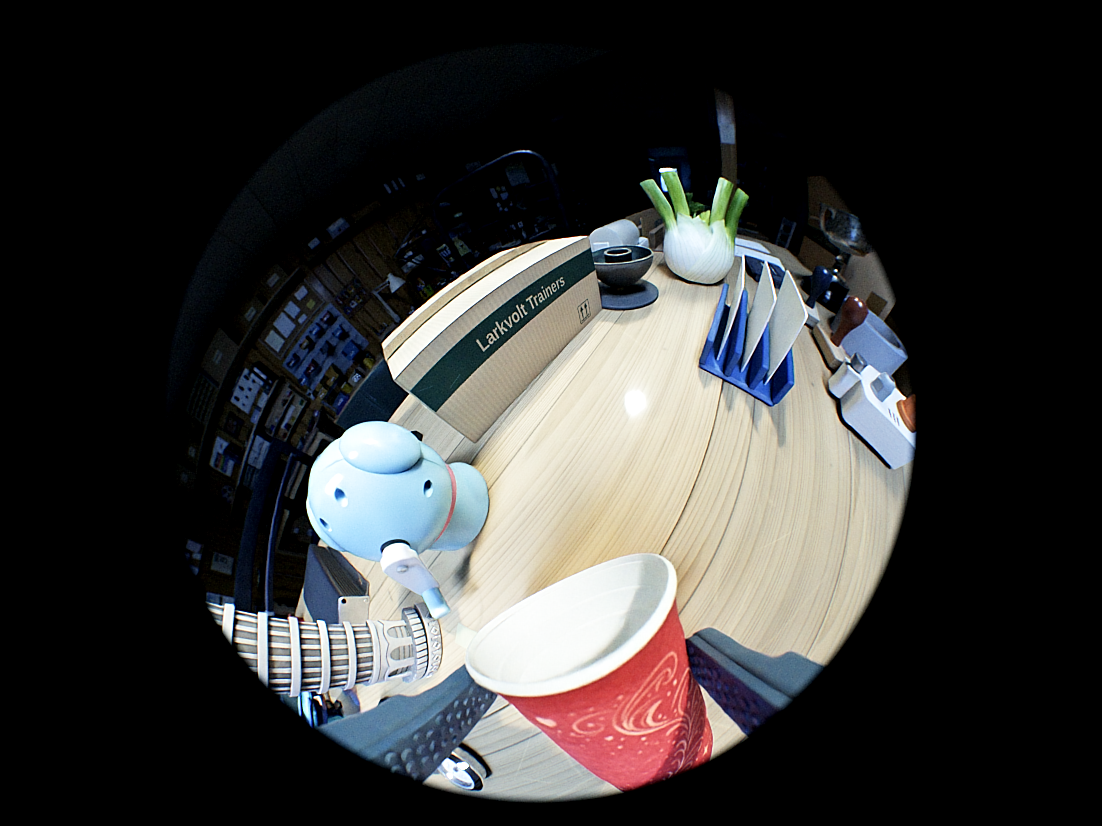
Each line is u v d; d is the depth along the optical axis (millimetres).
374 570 122
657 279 203
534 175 1702
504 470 136
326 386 1253
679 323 150
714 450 91
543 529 106
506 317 122
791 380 59
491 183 1464
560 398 152
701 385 114
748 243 208
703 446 95
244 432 613
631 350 153
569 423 138
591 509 103
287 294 673
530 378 169
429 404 113
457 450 162
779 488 60
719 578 56
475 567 105
